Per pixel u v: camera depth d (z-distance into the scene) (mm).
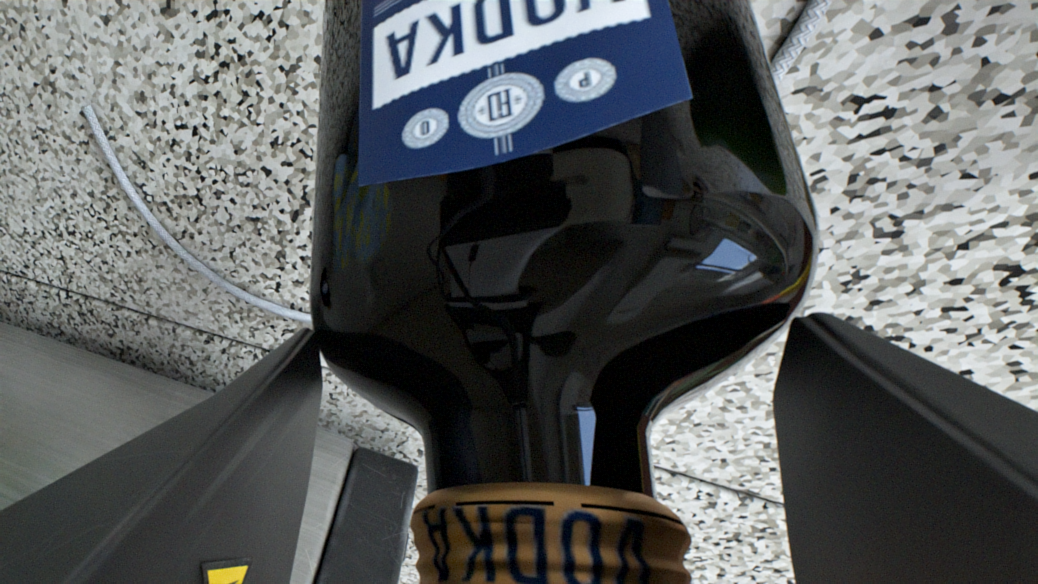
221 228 241
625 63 72
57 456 261
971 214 142
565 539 62
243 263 248
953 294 153
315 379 96
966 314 154
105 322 314
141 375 300
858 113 139
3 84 242
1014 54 123
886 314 162
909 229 148
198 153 223
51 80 230
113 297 298
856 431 53
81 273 297
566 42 77
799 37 132
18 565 52
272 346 272
